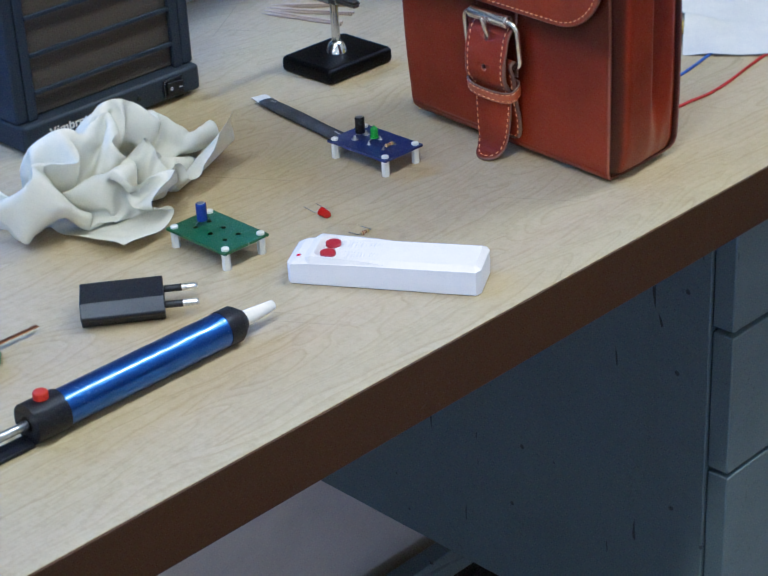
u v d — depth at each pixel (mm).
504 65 1153
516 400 1488
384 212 1133
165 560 883
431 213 1129
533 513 1526
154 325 1020
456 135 1231
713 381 1328
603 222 1107
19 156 1234
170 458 902
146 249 1103
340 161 1203
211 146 1164
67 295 1056
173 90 1297
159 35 1292
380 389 959
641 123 1139
